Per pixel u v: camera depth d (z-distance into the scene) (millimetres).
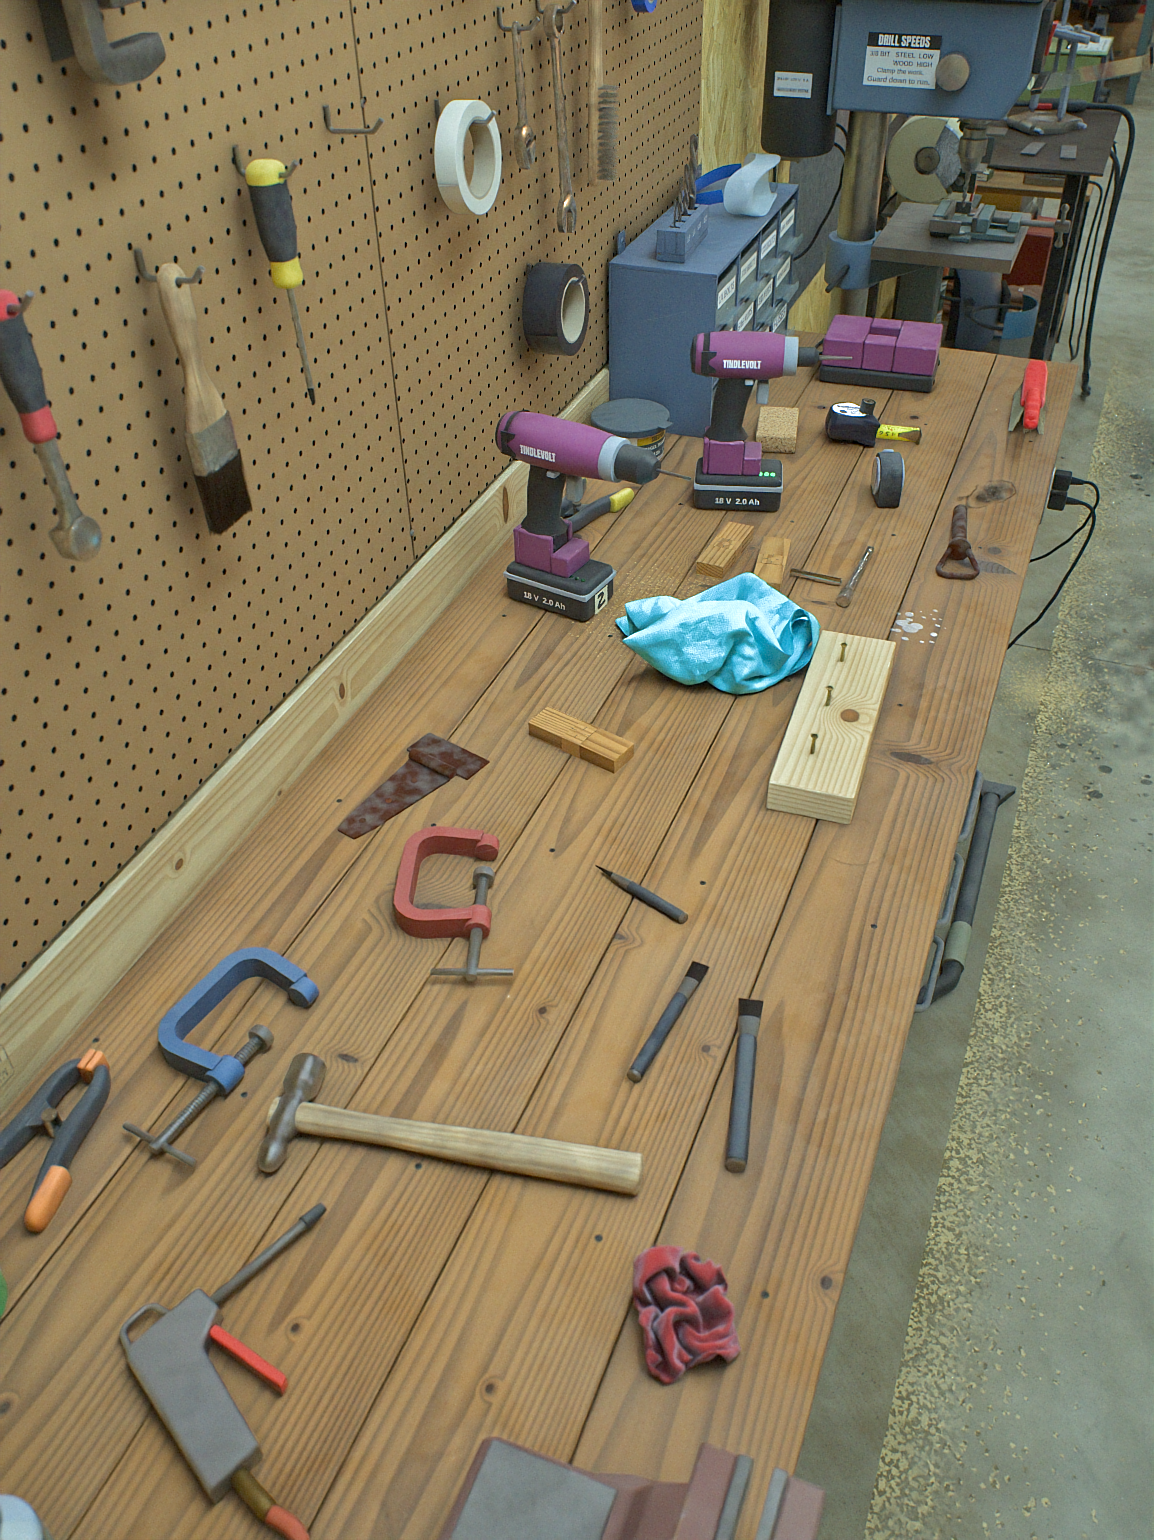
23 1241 998
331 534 1387
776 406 2151
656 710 1508
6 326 863
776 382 2227
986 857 2575
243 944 1234
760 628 1500
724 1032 1142
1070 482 2307
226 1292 948
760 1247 982
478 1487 751
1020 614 3294
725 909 1258
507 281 1652
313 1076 1082
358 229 1304
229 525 1139
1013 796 2751
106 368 1014
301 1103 1066
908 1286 1907
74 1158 1054
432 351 1507
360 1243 991
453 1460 867
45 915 1091
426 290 1461
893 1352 1832
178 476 1126
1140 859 2595
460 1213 1009
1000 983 2352
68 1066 1096
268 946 1232
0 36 854
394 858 1323
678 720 1493
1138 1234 1965
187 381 1060
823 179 3287
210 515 1124
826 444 2038
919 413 2120
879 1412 1768
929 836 1333
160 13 984
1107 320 4823
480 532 1732
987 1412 1765
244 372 1181
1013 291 4520
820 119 2459
